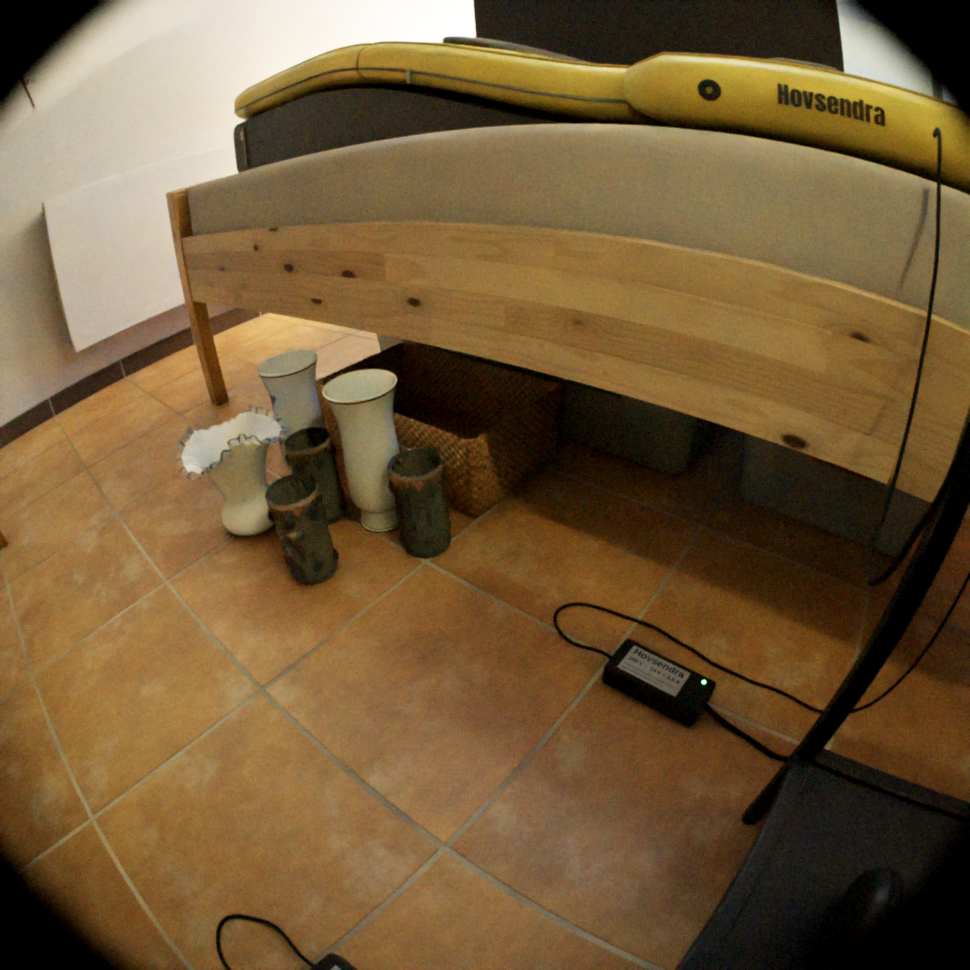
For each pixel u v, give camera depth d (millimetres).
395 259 706
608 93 537
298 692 638
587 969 340
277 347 1717
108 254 1392
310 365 878
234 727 589
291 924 382
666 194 466
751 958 226
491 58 605
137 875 396
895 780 309
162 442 1229
